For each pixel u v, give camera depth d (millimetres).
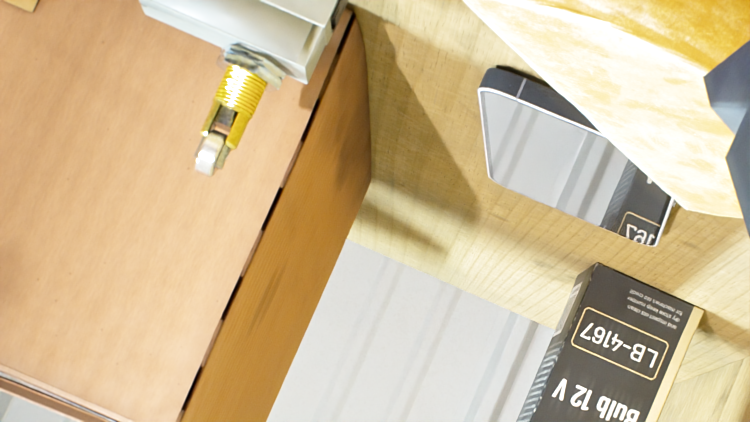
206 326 608
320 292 888
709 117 475
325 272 868
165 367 606
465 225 935
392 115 762
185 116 614
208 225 611
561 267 937
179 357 607
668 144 509
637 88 474
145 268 609
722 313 879
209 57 617
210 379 628
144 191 611
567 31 453
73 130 612
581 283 903
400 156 836
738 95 81
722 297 842
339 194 782
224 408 702
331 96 634
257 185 614
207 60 617
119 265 608
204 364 608
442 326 1993
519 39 472
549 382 874
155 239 610
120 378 605
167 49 616
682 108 476
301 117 617
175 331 607
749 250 732
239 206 613
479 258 1013
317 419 1973
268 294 683
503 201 838
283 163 615
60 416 1952
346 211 842
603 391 877
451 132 748
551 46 467
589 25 446
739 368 1004
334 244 853
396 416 1979
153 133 613
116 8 616
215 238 611
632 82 471
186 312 608
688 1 447
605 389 877
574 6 446
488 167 739
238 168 614
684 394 1144
